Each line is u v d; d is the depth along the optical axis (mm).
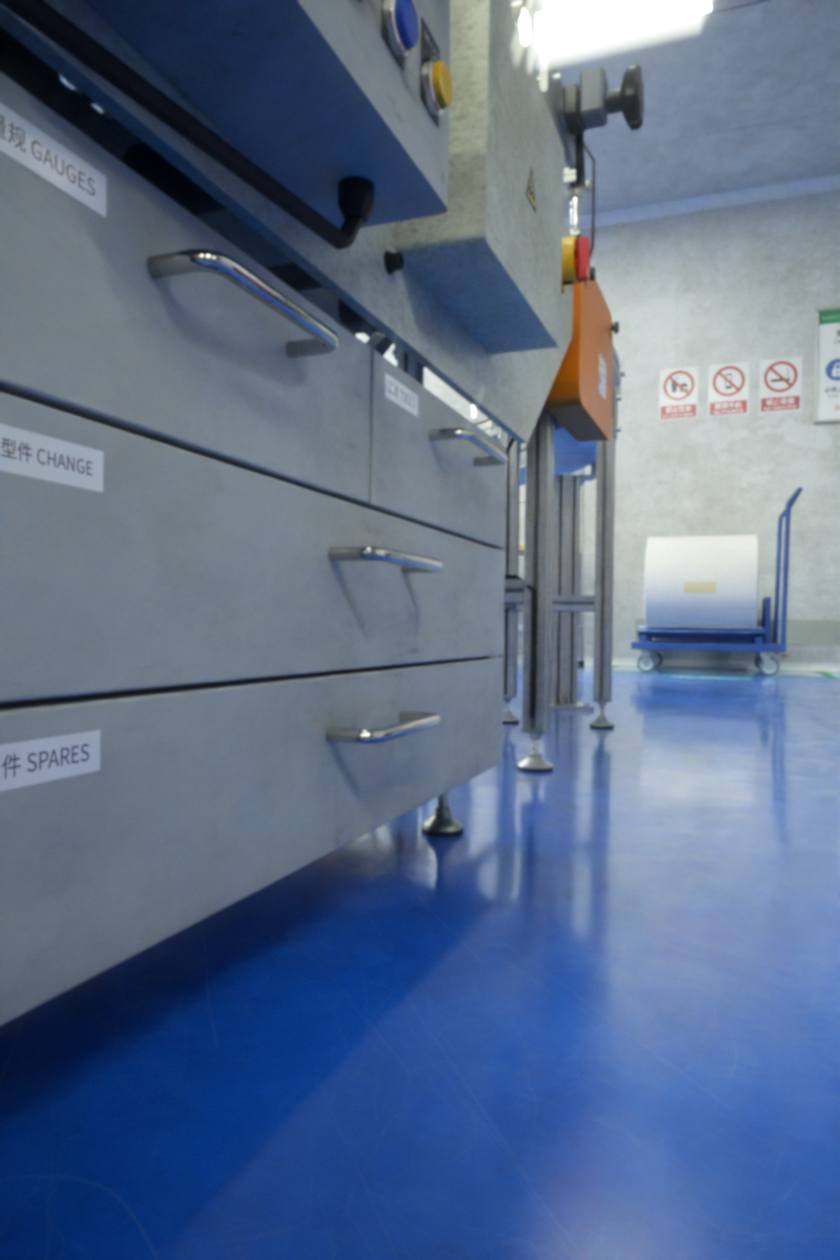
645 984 575
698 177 5150
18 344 337
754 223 5318
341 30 397
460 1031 505
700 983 578
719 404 5392
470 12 651
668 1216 348
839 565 5149
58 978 362
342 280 590
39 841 351
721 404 5388
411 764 735
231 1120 411
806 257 5211
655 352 5537
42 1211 346
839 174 5094
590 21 3827
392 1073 456
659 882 807
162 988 558
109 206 383
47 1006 530
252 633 499
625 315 5606
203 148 396
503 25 681
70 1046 480
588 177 5167
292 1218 344
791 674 4760
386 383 672
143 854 412
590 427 1519
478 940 652
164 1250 325
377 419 658
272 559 518
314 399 564
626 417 5605
